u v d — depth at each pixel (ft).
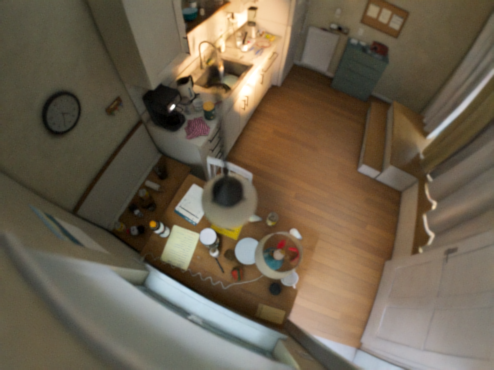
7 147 2.476
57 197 3.957
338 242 7.472
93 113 4.162
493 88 3.784
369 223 7.789
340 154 9.177
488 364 1.369
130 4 2.711
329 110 10.349
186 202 5.485
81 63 3.313
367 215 7.936
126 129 5.412
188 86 5.855
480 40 4.477
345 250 7.336
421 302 4.251
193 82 6.288
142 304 1.983
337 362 2.287
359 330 6.024
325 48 10.100
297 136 9.536
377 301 6.273
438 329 3.191
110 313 1.350
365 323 6.122
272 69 9.591
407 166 7.442
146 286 3.983
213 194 2.311
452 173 5.730
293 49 10.073
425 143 8.030
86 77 3.580
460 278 3.362
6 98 2.160
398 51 8.305
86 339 0.829
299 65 11.926
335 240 7.507
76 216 4.649
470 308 2.624
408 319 4.402
